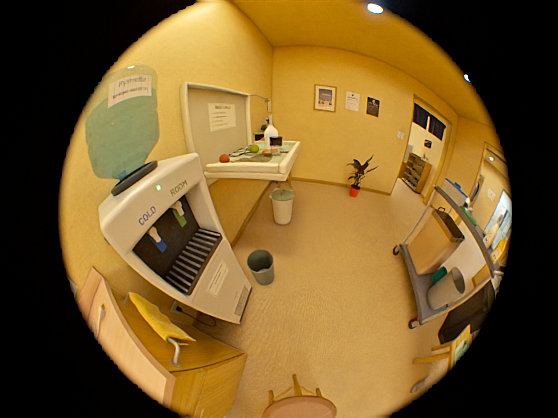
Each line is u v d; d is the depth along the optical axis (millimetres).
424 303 463
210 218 418
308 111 1576
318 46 781
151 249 240
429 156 1749
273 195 1293
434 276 571
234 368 275
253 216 1574
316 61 993
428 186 1941
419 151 2117
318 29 389
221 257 469
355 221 1511
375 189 2105
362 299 787
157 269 254
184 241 387
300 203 1792
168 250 309
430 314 358
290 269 1049
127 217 117
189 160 264
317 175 2225
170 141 400
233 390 190
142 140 250
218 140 750
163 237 291
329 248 1213
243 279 701
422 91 619
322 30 395
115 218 89
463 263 583
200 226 469
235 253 1156
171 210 321
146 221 164
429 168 1792
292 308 789
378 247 1179
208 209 391
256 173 581
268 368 423
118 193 128
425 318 360
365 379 242
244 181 1293
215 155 763
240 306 665
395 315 596
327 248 1213
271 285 933
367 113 1351
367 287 861
